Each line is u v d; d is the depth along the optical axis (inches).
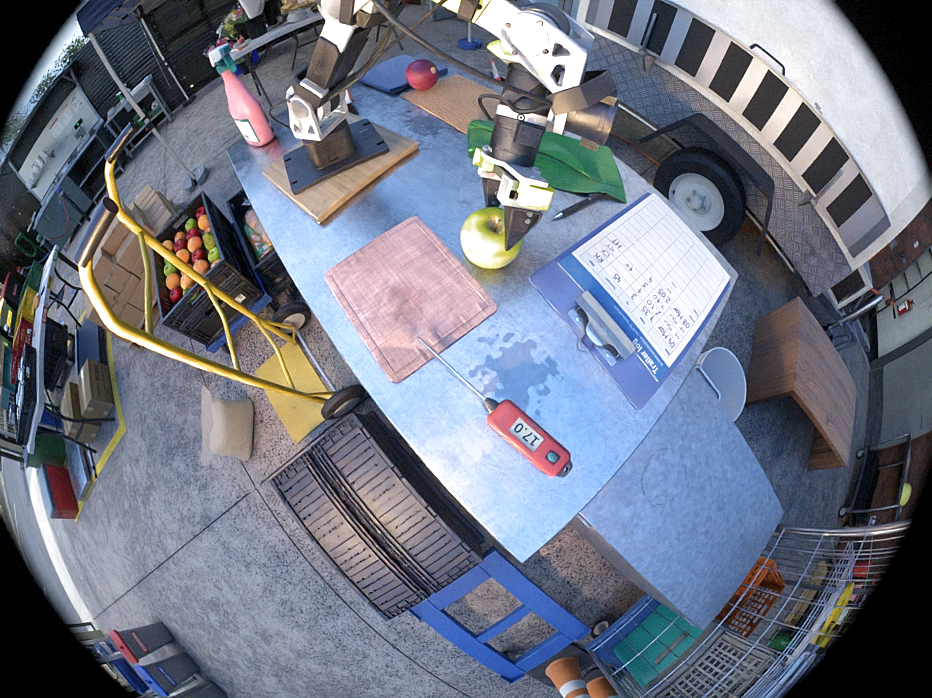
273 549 38.07
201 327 40.22
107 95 49.30
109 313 9.52
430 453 12.85
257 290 45.21
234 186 66.82
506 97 9.68
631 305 15.03
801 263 36.72
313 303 15.31
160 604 25.89
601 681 24.94
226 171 69.78
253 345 51.10
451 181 18.15
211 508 39.51
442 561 27.86
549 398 13.67
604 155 19.42
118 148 10.21
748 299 54.77
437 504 33.02
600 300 15.11
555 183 18.13
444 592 32.08
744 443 22.08
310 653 29.62
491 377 14.03
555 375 14.03
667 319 14.75
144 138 94.64
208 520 38.48
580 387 13.82
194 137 81.61
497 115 10.78
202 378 48.53
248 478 42.49
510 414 12.72
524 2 7.00
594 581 36.61
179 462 42.03
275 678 24.44
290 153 18.52
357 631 33.08
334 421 46.78
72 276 61.10
